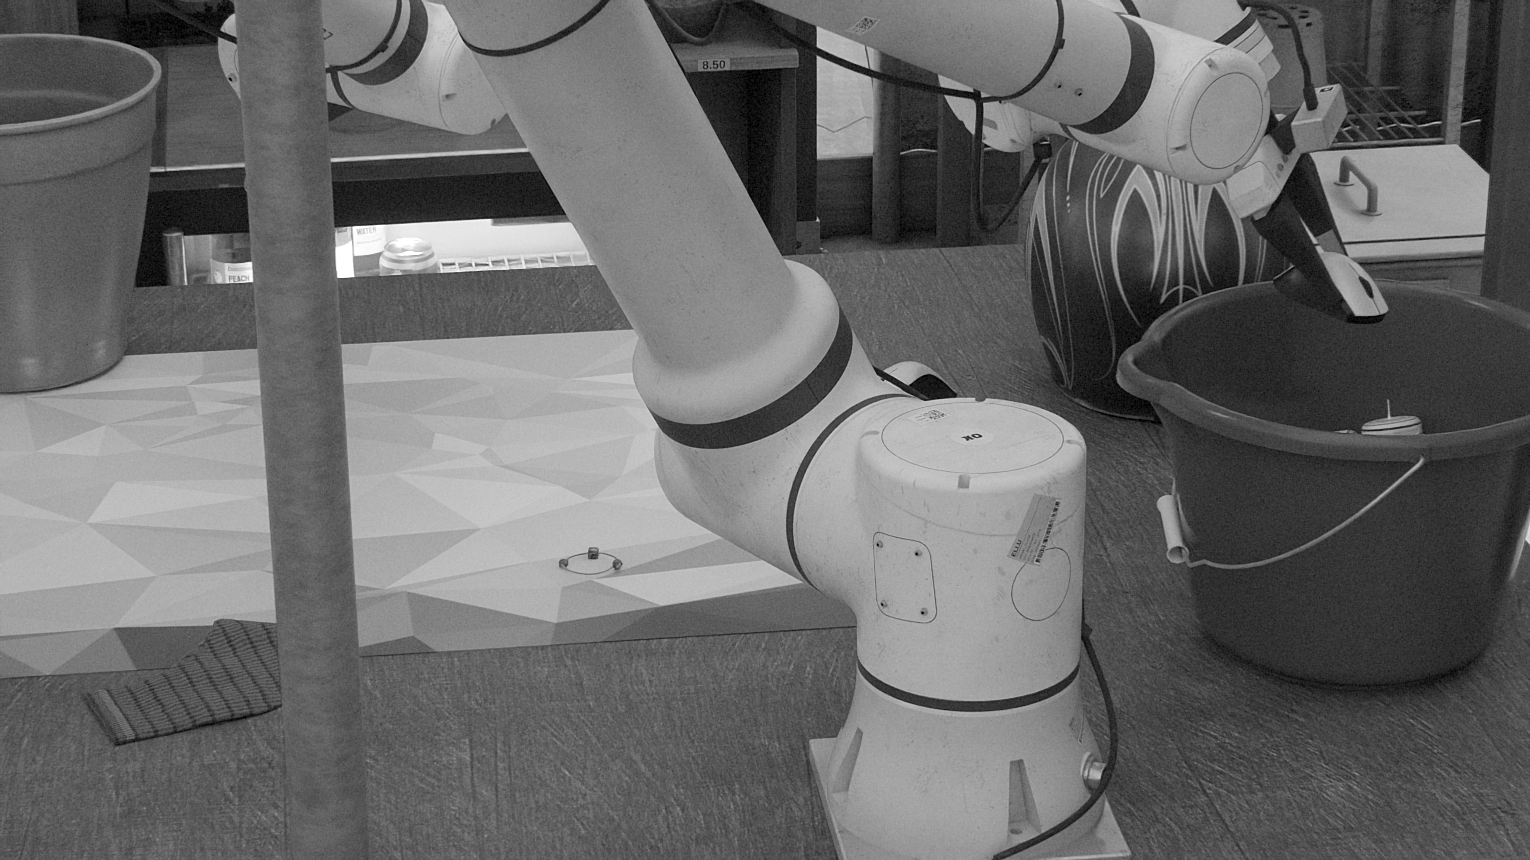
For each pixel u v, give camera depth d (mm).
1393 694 2724
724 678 2755
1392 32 6148
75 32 3556
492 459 3151
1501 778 2599
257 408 3263
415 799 2578
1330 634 2688
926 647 2417
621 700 2721
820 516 2469
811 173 5920
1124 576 2923
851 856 2463
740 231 2425
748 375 2463
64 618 2856
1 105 3411
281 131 1958
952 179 5968
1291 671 2722
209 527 3019
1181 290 3133
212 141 3871
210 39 5384
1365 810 2556
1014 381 3318
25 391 3304
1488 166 6053
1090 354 3194
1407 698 2718
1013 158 6124
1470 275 4477
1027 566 2394
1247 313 2863
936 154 6099
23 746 2656
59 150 3168
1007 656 2415
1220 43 2619
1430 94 6206
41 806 2570
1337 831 2528
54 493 3086
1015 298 3520
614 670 2768
